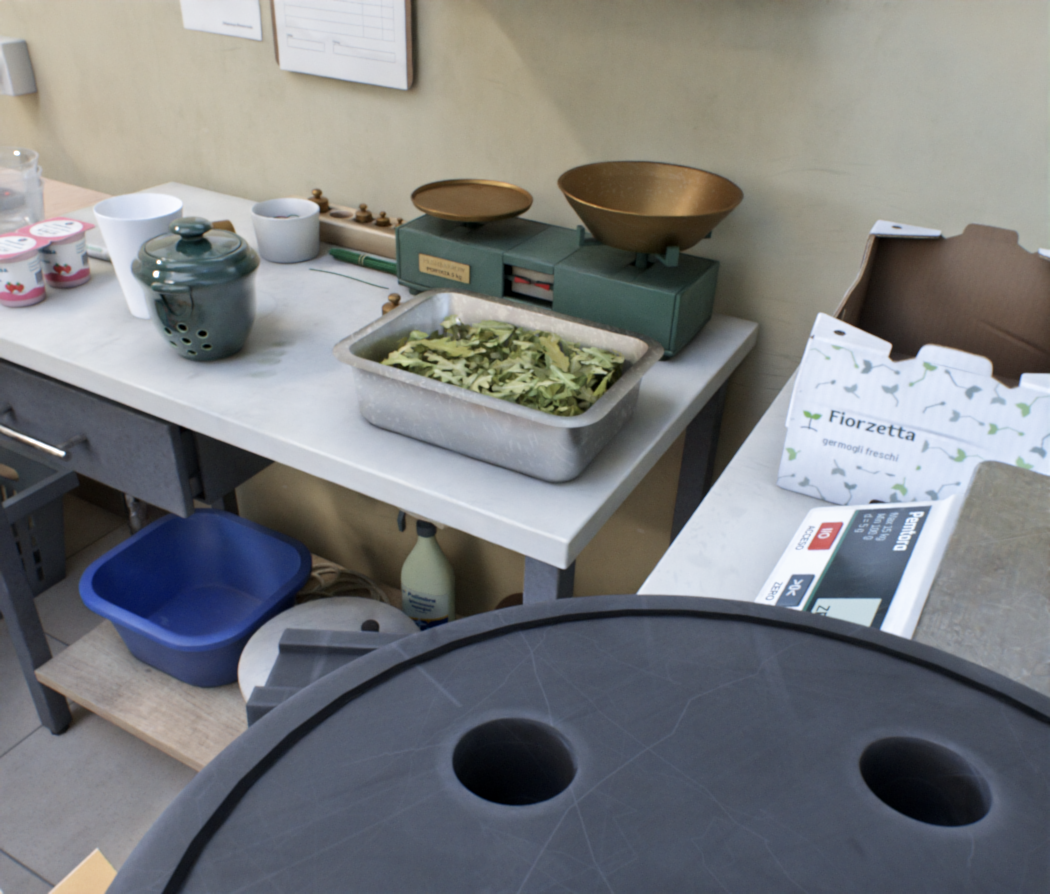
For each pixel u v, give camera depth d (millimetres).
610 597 67
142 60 1428
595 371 851
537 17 1099
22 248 1043
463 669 59
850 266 1056
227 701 1420
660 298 978
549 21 1095
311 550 1793
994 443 639
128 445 1037
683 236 947
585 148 1145
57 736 1549
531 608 66
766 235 1086
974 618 451
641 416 916
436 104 1217
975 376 622
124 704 1407
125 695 1422
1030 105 903
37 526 1761
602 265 1028
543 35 1106
